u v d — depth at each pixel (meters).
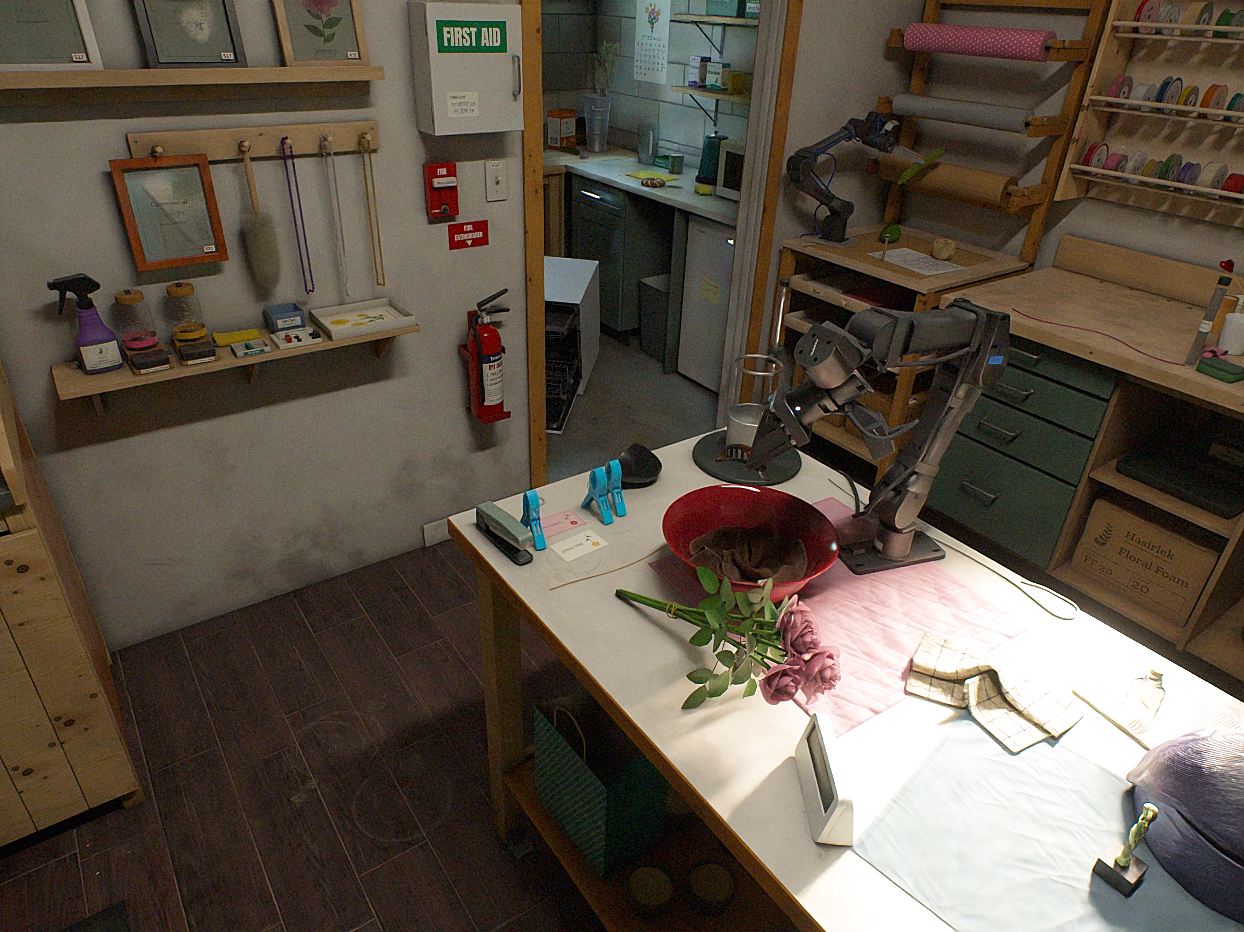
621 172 4.293
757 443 1.196
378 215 2.288
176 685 2.280
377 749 2.118
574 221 4.557
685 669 1.178
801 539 1.357
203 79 1.822
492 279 2.586
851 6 2.962
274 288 2.209
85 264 1.934
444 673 2.356
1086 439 2.467
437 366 2.605
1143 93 2.523
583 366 3.941
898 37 3.053
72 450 2.090
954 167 3.014
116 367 1.966
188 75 1.803
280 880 1.798
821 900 0.883
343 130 2.122
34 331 1.932
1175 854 0.913
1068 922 0.871
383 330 2.244
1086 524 2.622
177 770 2.037
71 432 2.071
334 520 2.628
